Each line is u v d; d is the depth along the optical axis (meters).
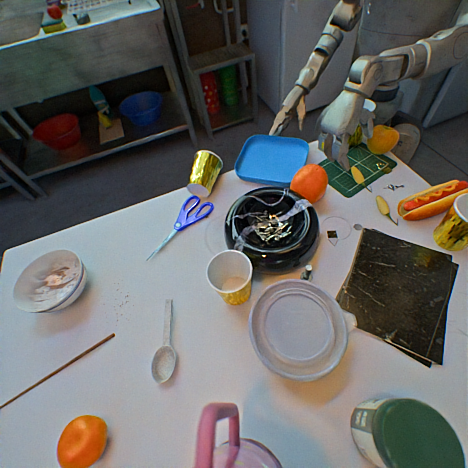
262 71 1.974
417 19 0.560
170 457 0.365
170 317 0.453
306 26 1.521
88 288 0.533
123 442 0.381
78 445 0.347
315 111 2.054
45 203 1.780
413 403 0.268
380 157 0.653
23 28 1.475
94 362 0.449
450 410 0.362
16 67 1.229
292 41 1.557
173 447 0.371
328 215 0.572
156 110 1.775
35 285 0.516
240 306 0.477
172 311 0.486
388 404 0.276
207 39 1.941
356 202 0.584
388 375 0.393
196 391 0.408
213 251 0.551
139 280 0.530
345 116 0.519
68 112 1.968
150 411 0.399
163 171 1.838
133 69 1.409
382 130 0.608
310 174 0.530
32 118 1.912
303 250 0.461
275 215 0.553
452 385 0.378
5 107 1.329
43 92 1.340
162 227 0.603
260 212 0.554
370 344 0.419
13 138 1.928
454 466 0.239
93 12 1.349
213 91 1.863
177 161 1.885
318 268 0.504
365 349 0.416
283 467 0.347
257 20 1.755
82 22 1.220
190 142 1.998
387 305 0.442
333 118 0.545
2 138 1.938
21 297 0.481
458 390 0.374
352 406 0.376
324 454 0.350
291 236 0.510
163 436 0.380
